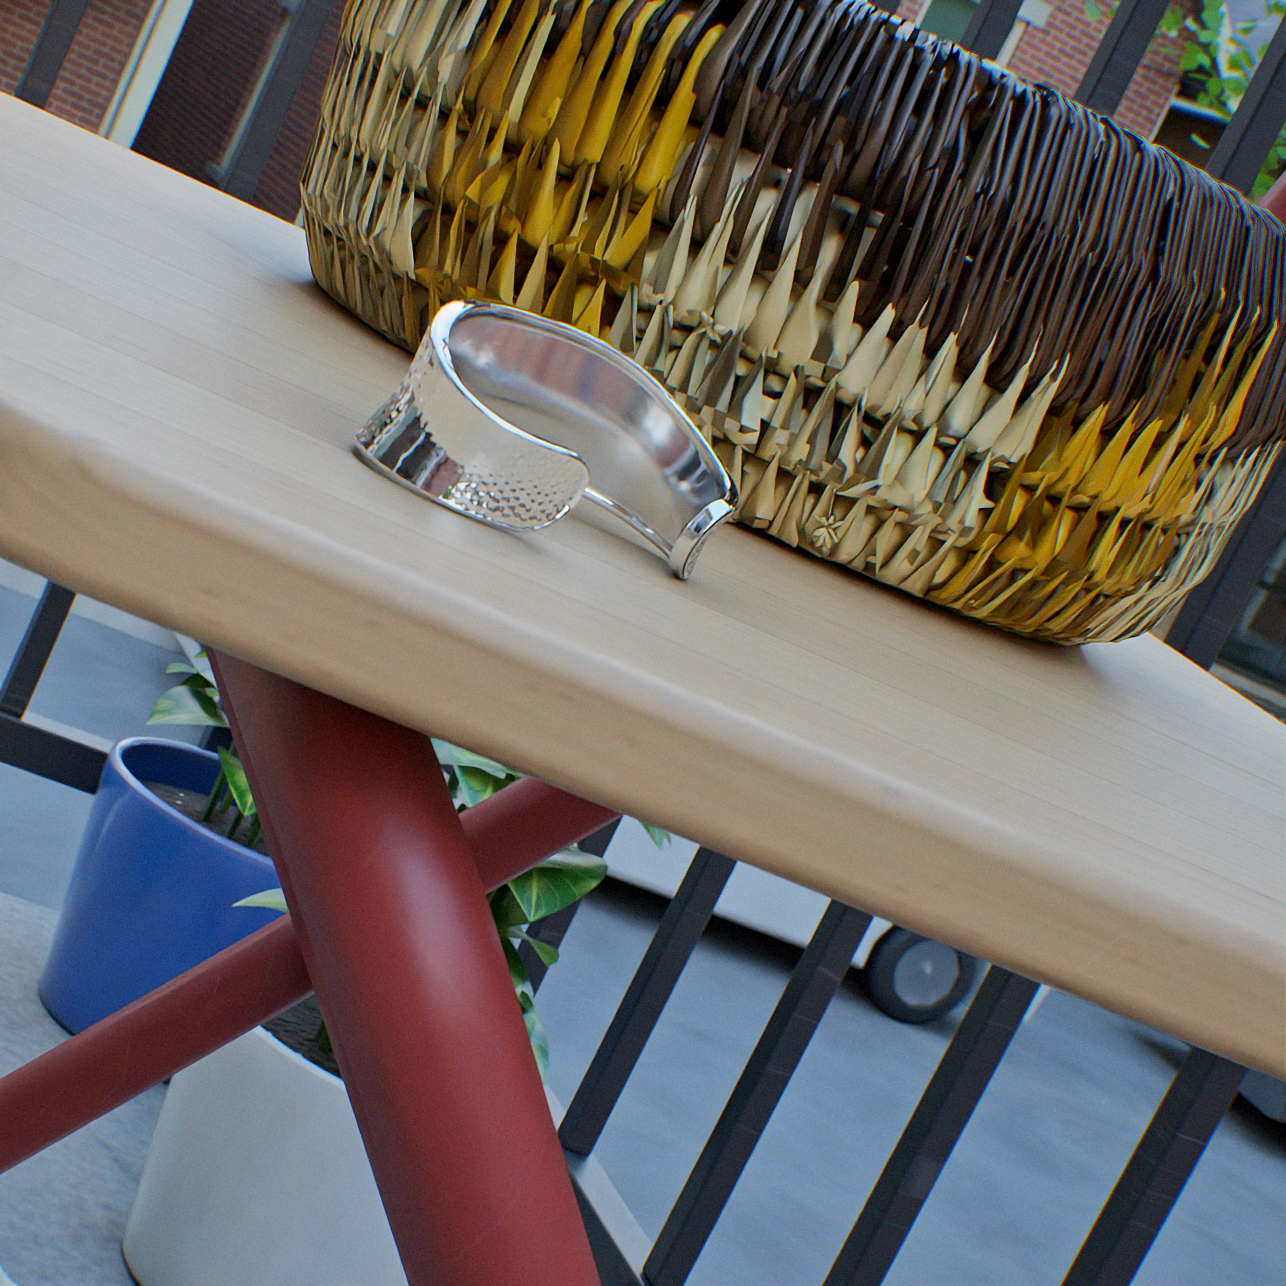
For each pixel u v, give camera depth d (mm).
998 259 473
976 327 473
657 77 473
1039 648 538
